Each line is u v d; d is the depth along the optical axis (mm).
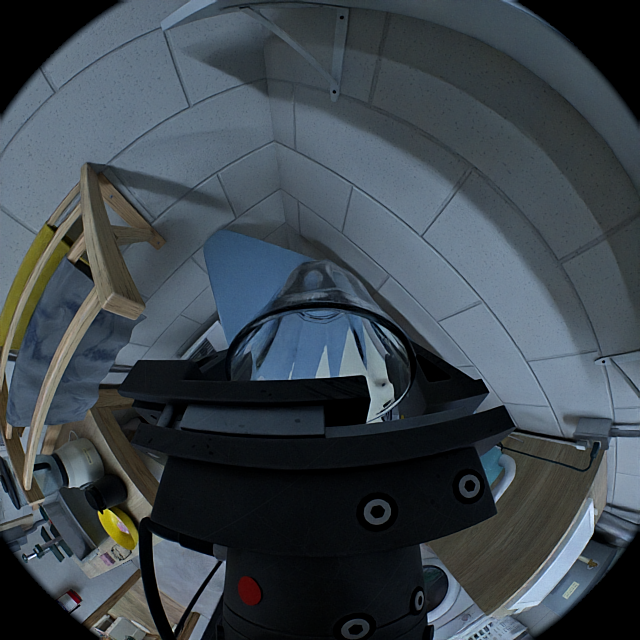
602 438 135
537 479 298
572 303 186
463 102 132
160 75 125
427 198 316
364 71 172
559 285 197
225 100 266
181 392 52
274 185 628
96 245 111
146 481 452
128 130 177
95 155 159
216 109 274
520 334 332
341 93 234
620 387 110
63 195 151
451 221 313
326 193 520
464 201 262
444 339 603
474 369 564
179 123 247
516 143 124
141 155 242
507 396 487
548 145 89
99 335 202
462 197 259
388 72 155
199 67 159
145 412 60
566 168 88
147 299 553
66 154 104
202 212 500
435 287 481
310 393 51
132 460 469
